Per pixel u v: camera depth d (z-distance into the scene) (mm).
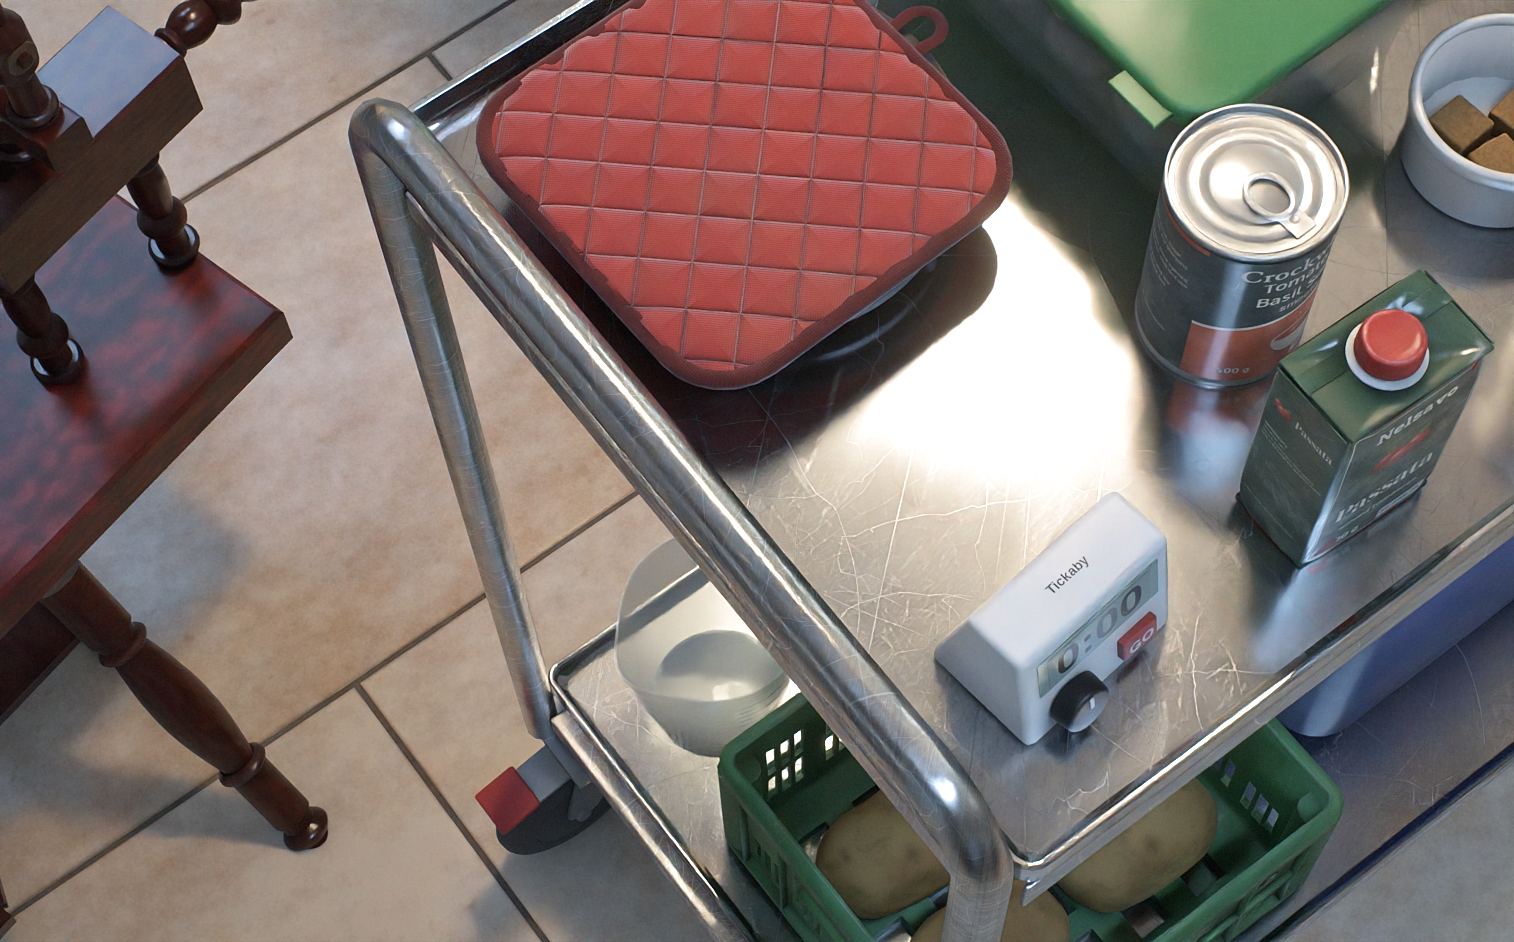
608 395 1055
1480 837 1970
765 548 1024
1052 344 1142
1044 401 1130
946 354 1141
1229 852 1750
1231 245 1039
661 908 1961
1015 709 1036
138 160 1701
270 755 2021
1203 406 1127
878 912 1705
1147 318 1125
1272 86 1091
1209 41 1090
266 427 2147
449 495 2116
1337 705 1733
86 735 2032
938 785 981
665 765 1799
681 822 1781
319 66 2303
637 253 1112
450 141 1195
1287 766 1630
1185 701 1068
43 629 2008
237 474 2129
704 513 1031
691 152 1133
